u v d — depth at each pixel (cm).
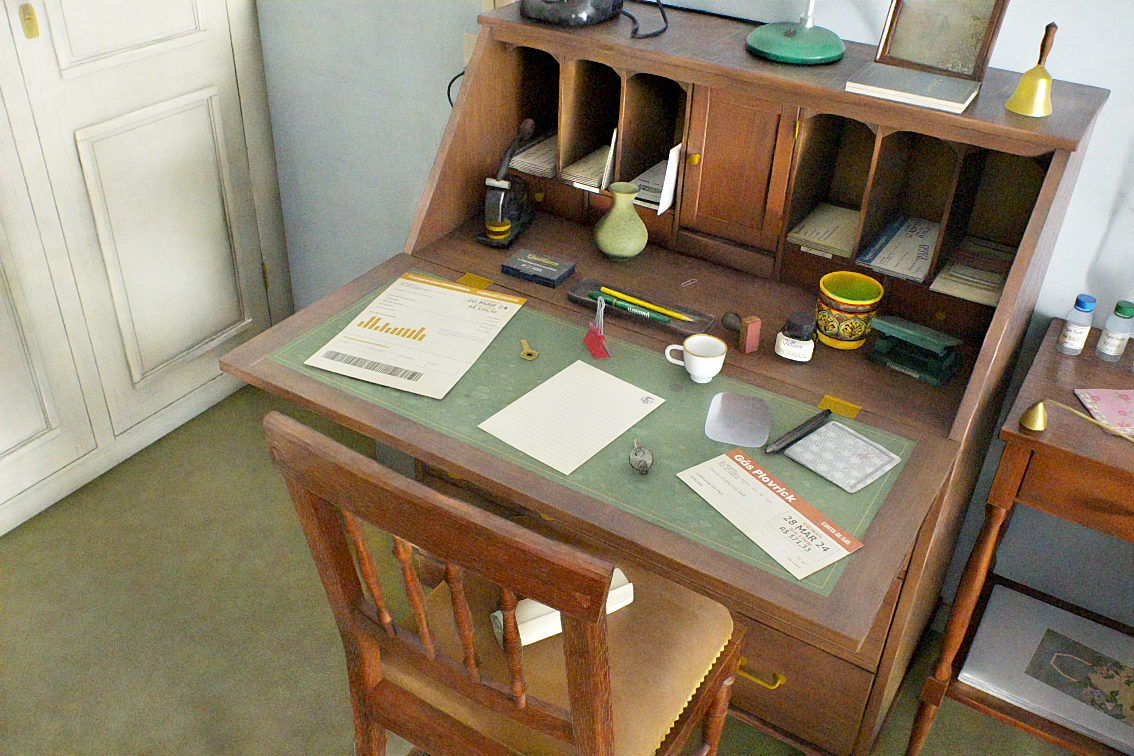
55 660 196.2
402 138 226.9
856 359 149.8
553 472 126.4
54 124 199.3
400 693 139.9
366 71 223.5
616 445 131.2
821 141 164.1
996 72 153.9
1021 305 143.3
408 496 100.4
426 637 119.5
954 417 138.6
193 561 219.1
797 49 152.9
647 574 155.9
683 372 145.5
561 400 138.8
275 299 267.3
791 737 176.6
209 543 223.7
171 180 226.7
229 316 254.9
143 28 208.7
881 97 142.3
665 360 148.0
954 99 138.5
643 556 116.9
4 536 223.4
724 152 162.9
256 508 233.6
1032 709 166.4
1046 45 135.1
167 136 222.1
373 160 234.6
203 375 254.3
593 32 164.2
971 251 159.1
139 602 209.0
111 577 214.5
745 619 169.8
